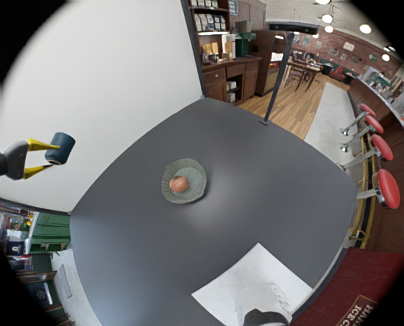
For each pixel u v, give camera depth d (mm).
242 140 469
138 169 496
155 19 180
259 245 253
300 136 1217
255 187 355
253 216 309
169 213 360
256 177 373
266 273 201
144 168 490
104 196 452
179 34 300
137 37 214
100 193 469
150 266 261
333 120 1267
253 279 200
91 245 308
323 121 1291
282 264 204
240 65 1016
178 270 251
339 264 354
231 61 881
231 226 306
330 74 2843
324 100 1644
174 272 247
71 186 396
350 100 1562
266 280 189
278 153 404
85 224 376
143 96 470
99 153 475
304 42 2730
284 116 1468
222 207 343
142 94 457
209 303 173
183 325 124
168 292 206
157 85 476
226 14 498
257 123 512
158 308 165
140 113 531
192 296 196
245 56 1042
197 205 360
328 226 219
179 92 606
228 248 272
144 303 173
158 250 293
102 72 239
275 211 300
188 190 392
